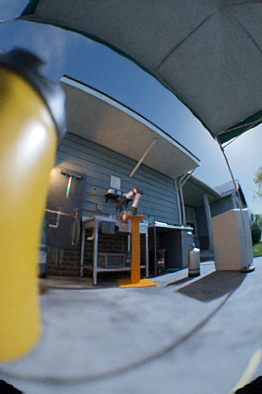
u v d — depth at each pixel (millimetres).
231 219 1634
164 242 2871
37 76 397
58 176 2059
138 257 1669
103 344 334
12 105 306
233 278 1056
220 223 1835
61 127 692
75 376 110
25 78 354
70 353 231
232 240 1539
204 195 5531
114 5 512
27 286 333
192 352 227
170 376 122
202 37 811
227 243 1617
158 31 799
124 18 660
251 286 665
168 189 3830
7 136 305
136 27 759
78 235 1773
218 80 1271
